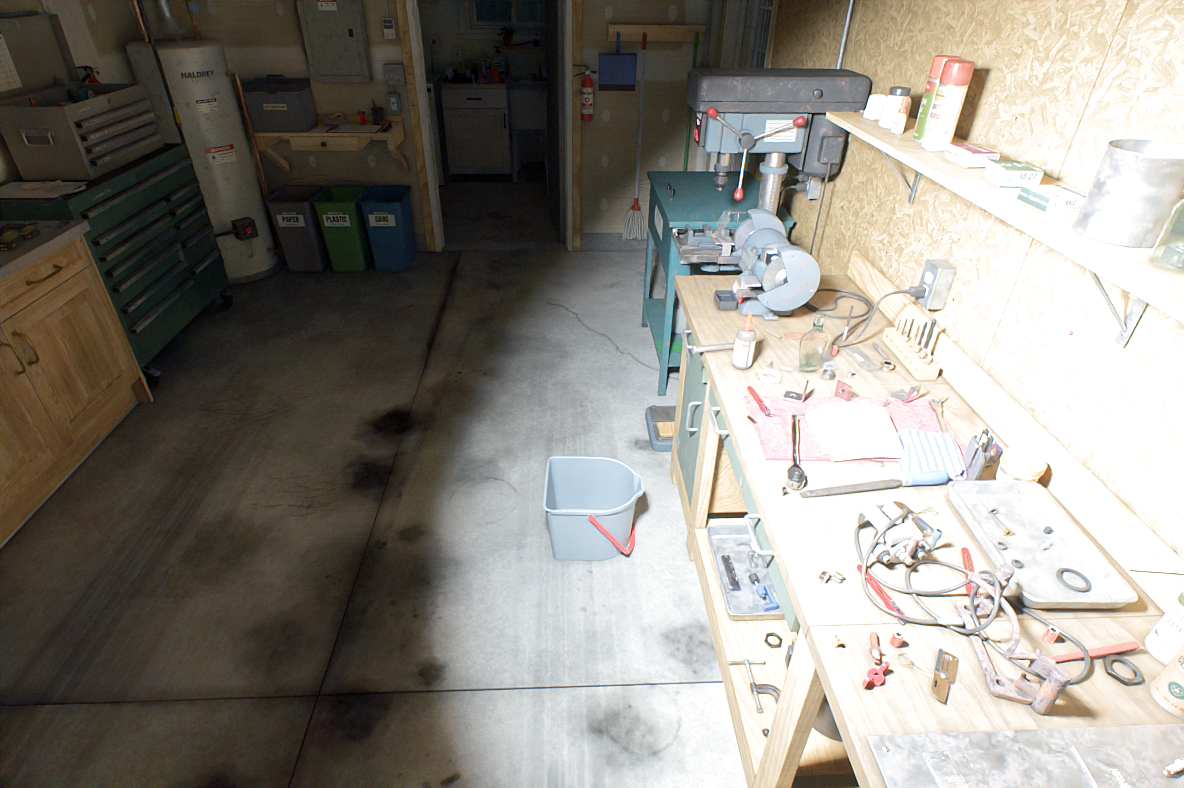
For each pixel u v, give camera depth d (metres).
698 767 1.771
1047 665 0.943
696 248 2.485
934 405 1.634
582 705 1.915
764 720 1.710
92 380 2.793
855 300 2.172
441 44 6.222
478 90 5.927
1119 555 1.218
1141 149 1.080
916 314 1.899
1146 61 1.175
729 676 1.836
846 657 1.049
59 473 2.685
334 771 1.751
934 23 1.830
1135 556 1.184
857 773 0.924
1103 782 0.882
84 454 2.828
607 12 4.091
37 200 2.711
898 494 1.375
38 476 2.497
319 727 1.851
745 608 2.002
